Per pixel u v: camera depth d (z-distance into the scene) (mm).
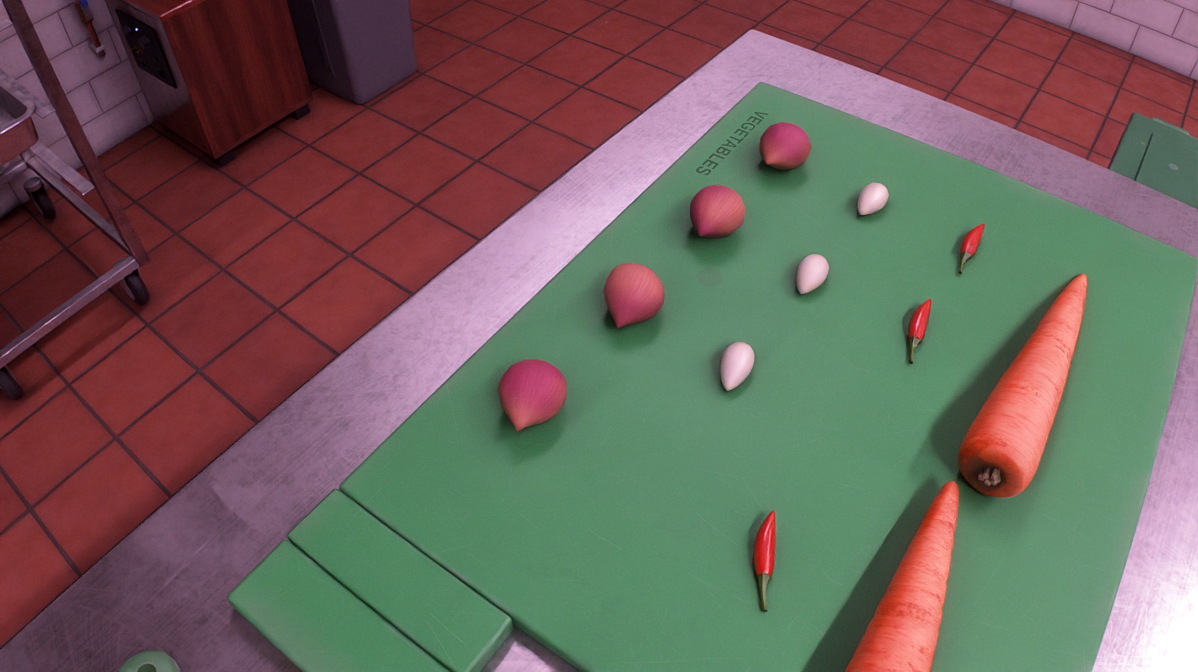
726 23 2371
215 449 1408
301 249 1747
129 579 327
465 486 345
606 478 347
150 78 1878
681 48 2274
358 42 1985
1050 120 2055
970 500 336
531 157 1945
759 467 350
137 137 2054
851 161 489
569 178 499
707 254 436
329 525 333
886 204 463
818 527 330
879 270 427
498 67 2218
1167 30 2194
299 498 355
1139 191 492
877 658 269
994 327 400
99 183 1384
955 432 359
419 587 315
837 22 2381
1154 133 947
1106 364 383
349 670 293
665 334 400
